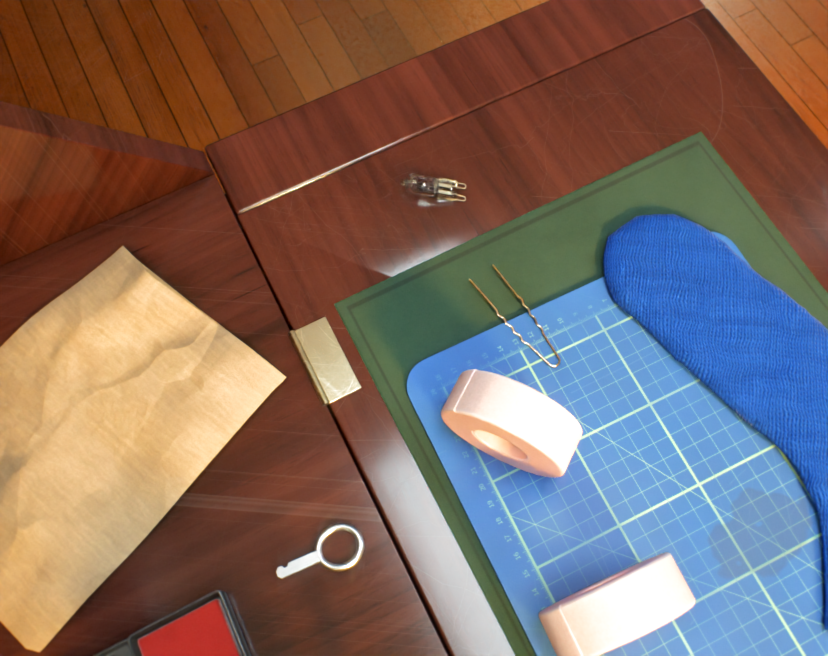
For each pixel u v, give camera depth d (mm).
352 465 436
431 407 444
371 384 454
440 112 524
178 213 498
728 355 444
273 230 492
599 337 458
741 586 406
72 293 473
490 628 404
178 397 444
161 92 1465
